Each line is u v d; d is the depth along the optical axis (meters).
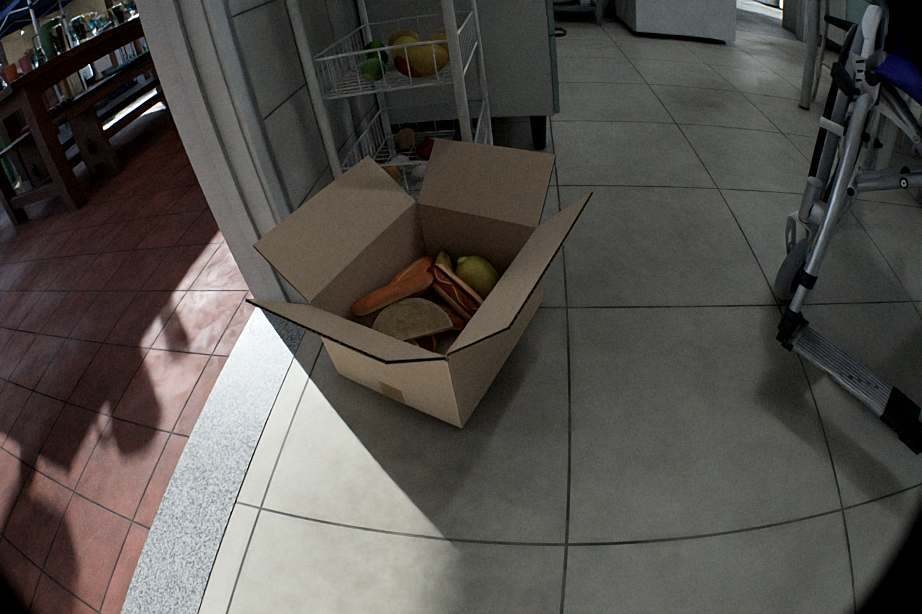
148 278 1.169
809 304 0.758
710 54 2.143
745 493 0.530
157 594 0.512
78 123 1.795
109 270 1.253
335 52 1.015
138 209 1.560
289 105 0.832
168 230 1.364
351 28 1.096
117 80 1.957
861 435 0.524
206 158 0.751
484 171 0.832
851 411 0.563
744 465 0.563
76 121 1.787
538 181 0.784
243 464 0.697
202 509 0.634
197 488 0.665
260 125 0.740
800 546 0.438
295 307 0.650
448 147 0.870
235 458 0.707
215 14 0.576
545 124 1.310
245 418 0.770
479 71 1.130
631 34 2.525
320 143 0.973
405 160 1.099
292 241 0.734
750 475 0.548
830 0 2.165
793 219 0.669
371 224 0.821
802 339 0.578
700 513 0.528
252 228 0.833
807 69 1.385
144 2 0.544
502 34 1.120
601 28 2.689
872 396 0.466
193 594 0.518
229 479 0.676
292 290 0.949
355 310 0.782
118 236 1.423
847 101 0.535
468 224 0.860
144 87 2.854
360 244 0.795
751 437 0.593
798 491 0.501
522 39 1.120
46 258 1.454
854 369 0.509
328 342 0.759
